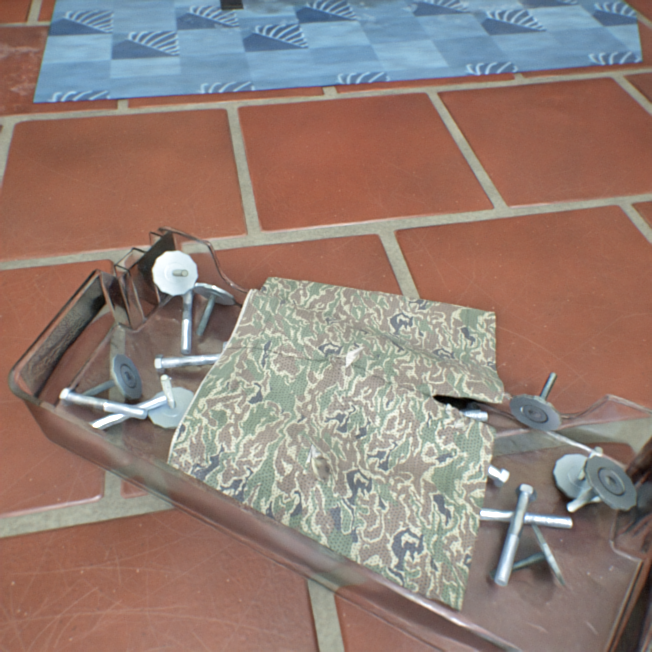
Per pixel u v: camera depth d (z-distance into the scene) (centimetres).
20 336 52.6
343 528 39.1
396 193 67.2
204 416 42.7
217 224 63.0
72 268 58.2
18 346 51.9
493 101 80.7
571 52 89.7
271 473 40.6
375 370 46.1
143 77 82.2
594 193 67.9
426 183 68.5
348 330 49.5
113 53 86.4
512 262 60.2
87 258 59.5
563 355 52.6
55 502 42.9
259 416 43.1
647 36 94.1
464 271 59.3
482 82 84.3
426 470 42.7
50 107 77.0
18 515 42.4
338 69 85.1
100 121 75.2
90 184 66.9
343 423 43.6
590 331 54.5
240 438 41.5
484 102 80.5
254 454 41.0
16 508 42.5
